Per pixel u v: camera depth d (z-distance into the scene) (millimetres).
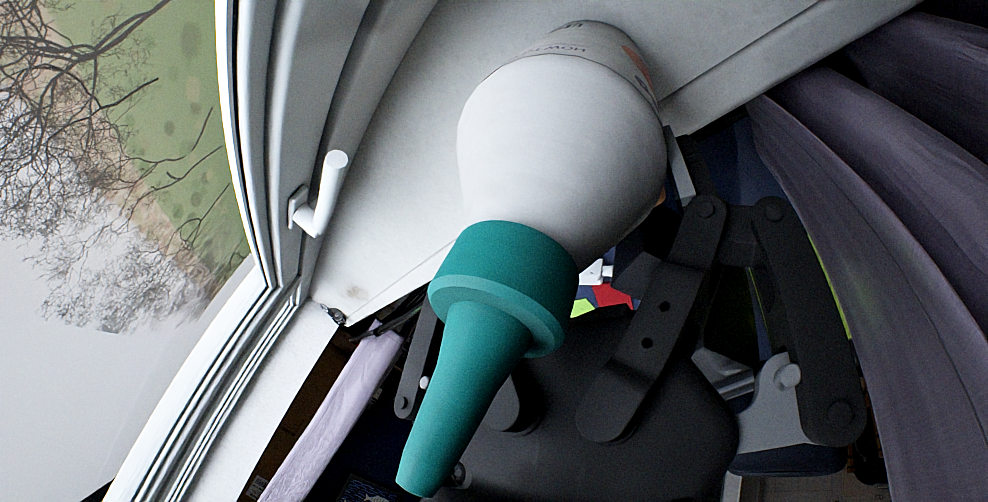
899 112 51
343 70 161
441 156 271
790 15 81
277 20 86
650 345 62
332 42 120
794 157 127
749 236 59
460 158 90
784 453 547
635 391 52
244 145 139
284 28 89
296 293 708
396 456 1857
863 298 75
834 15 66
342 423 811
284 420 1302
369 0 114
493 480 66
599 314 76
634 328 62
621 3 126
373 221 400
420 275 460
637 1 121
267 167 178
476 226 64
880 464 562
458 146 96
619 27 137
